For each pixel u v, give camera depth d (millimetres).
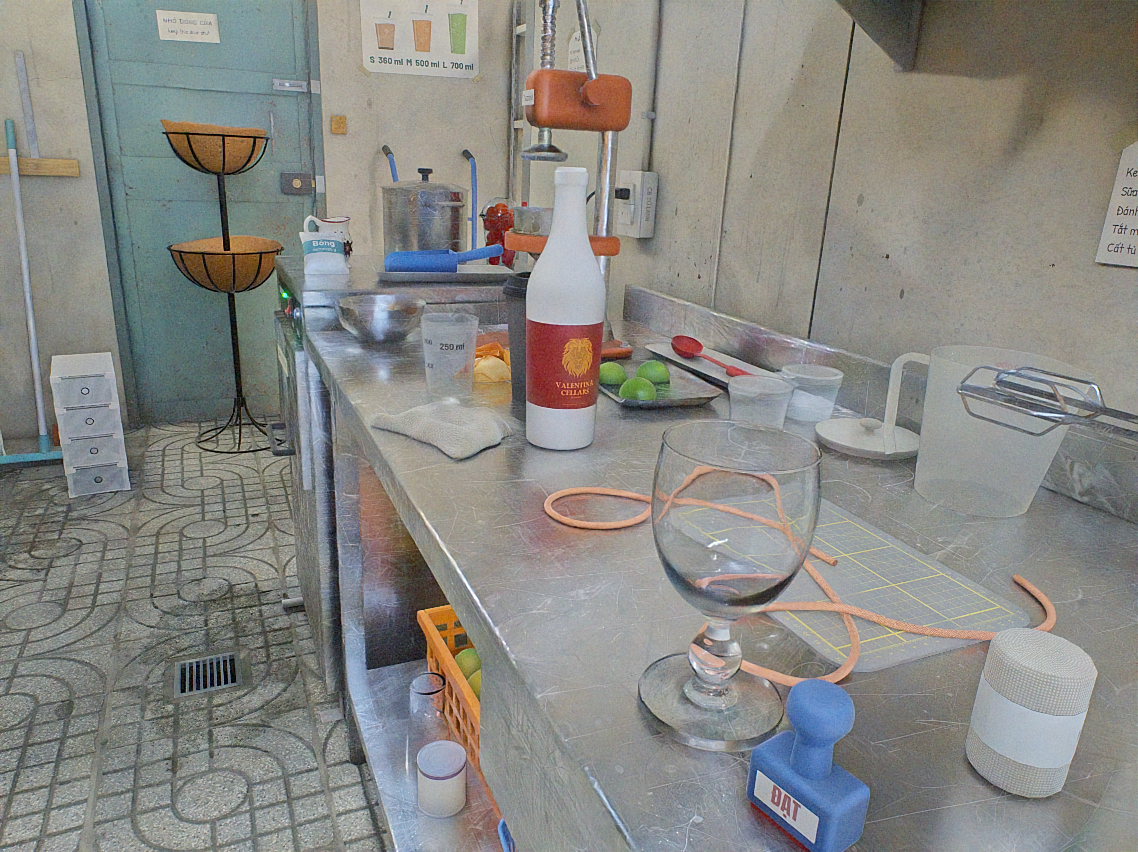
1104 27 744
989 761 398
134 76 3019
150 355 3340
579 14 1083
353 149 3381
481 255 1575
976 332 897
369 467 1520
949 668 494
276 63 3200
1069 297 797
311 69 3227
